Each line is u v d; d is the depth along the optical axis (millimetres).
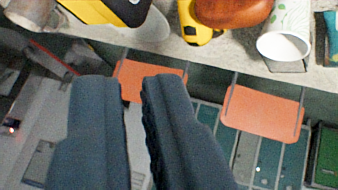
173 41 667
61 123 3788
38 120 3823
